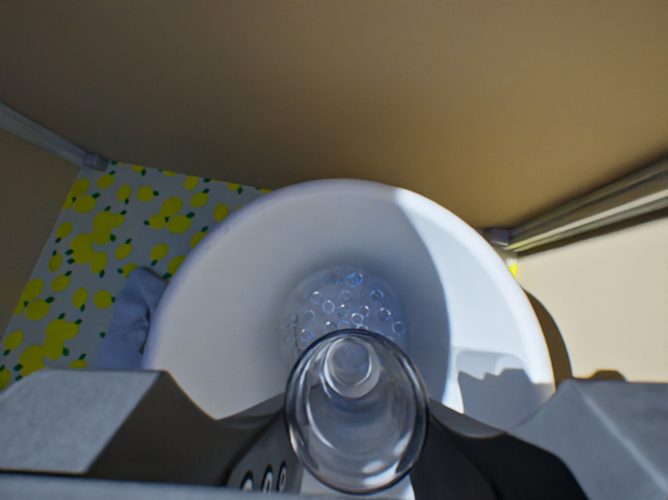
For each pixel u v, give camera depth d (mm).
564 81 185
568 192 310
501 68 186
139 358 448
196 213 533
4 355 497
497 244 453
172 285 213
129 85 302
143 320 472
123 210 548
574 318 322
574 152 247
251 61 230
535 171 287
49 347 494
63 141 513
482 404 225
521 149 259
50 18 234
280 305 446
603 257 300
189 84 277
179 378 220
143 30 224
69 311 507
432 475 74
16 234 496
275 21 190
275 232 266
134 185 560
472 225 471
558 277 361
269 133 333
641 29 147
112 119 392
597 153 242
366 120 269
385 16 170
